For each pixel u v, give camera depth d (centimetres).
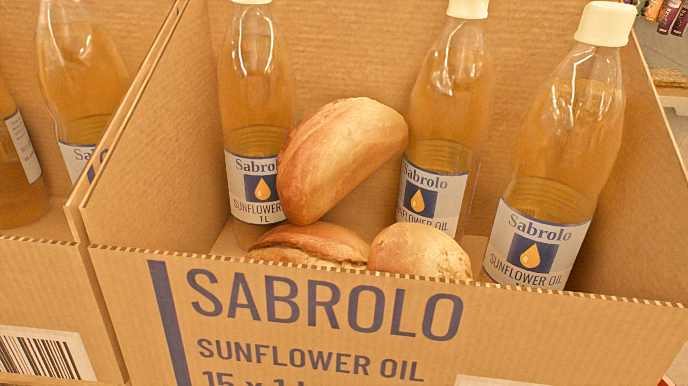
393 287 30.1
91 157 31.9
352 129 40.2
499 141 50.8
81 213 29.8
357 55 47.3
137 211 36.1
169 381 38.0
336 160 39.6
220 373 36.8
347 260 41.8
